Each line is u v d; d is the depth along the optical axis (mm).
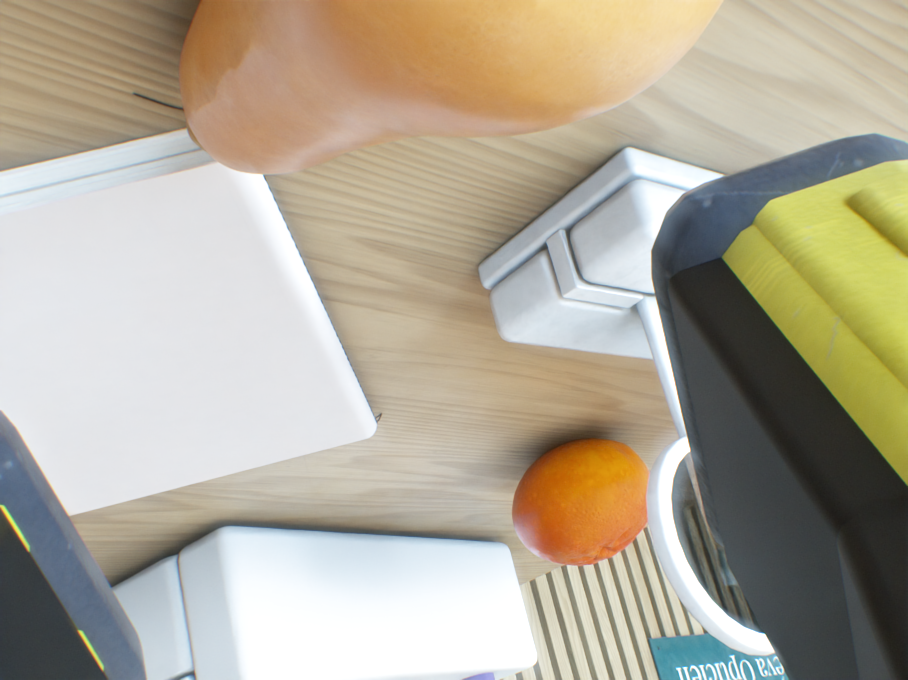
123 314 290
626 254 294
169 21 218
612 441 496
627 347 350
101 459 370
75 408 332
